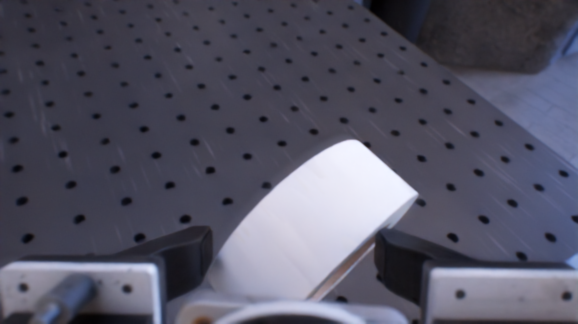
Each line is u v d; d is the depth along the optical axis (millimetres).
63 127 497
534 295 104
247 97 565
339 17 722
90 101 533
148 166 462
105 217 413
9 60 583
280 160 480
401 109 557
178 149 483
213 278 183
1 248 384
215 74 588
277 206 162
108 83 560
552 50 1781
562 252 415
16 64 578
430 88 593
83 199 427
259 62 614
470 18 1706
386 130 526
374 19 724
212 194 441
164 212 421
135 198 431
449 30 1765
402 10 1490
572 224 440
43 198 425
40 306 92
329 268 150
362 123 533
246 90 566
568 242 424
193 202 432
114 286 105
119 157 469
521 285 103
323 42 663
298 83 584
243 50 634
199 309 86
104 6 703
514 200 459
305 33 679
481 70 1882
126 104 533
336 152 178
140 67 589
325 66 617
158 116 520
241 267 166
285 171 469
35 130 491
